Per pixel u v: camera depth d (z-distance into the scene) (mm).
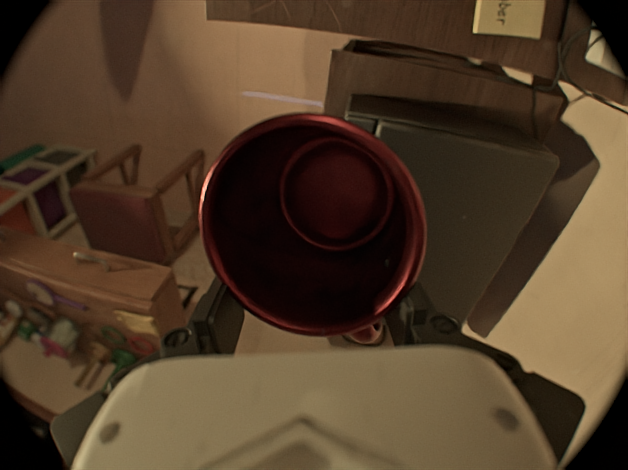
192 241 1336
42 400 707
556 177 471
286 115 102
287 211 196
